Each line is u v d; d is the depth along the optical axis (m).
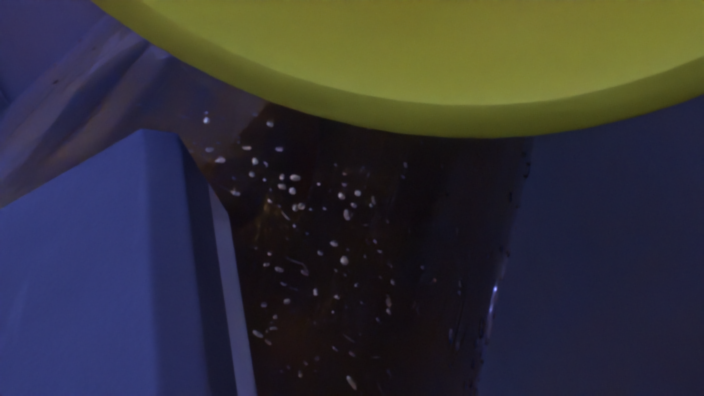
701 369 0.260
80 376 0.094
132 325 0.096
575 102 0.105
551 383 0.269
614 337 0.262
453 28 0.116
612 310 0.260
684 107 0.241
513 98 0.106
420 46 0.114
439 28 0.116
